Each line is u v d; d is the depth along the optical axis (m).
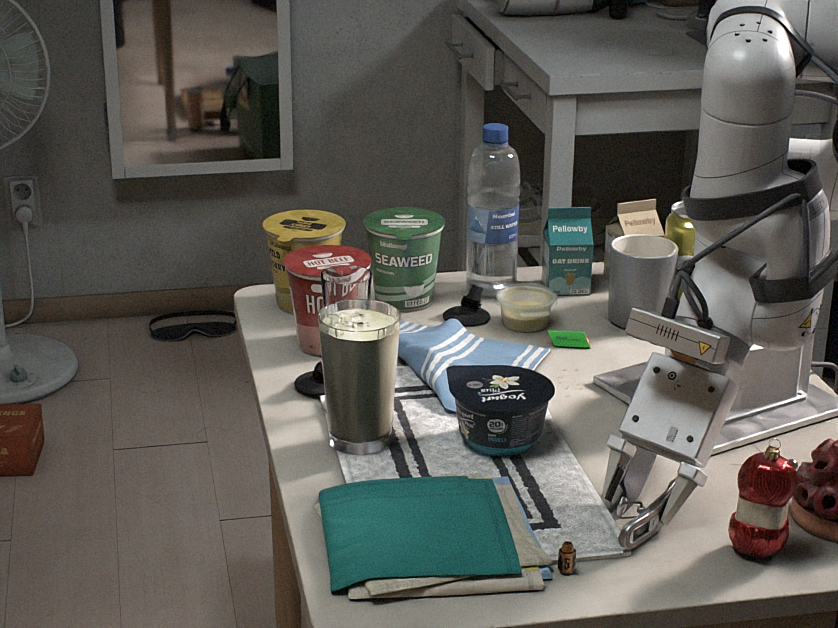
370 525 1.390
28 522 2.812
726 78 1.321
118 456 3.042
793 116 2.966
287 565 2.050
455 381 1.562
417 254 1.851
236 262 3.682
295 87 3.546
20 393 3.233
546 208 2.939
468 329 1.843
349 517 1.405
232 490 2.924
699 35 3.100
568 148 2.887
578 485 1.493
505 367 1.594
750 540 1.368
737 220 1.375
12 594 2.600
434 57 3.583
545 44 3.037
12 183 3.486
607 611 1.307
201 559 2.703
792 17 1.375
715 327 1.426
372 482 1.479
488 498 1.439
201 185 3.592
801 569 1.369
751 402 1.618
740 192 1.366
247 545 2.746
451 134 3.664
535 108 2.967
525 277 1.996
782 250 1.364
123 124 3.376
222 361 3.448
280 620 2.088
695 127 2.935
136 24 3.298
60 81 3.436
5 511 2.847
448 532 1.380
